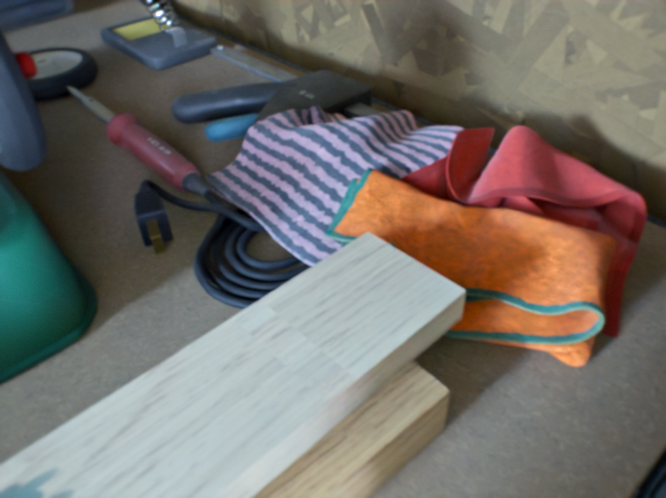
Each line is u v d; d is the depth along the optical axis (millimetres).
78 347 313
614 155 452
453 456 256
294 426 213
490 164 389
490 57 496
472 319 303
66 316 313
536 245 322
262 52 755
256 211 383
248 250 373
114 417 218
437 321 258
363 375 231
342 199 372
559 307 289
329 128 392
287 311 259
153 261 367
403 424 233
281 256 367
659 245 363
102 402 224
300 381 228
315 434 225
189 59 624
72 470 202
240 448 206
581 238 315
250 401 222
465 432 265
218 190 422
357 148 383
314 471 219
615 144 447
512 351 301
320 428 225
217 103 495
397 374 253
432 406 241
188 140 489
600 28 416
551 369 291
